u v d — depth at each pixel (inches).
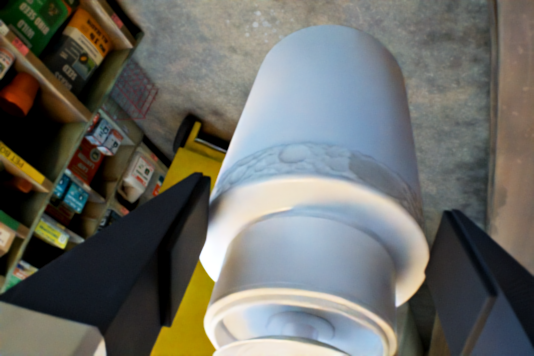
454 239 3.44
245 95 74.24
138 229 2.95
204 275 72.16
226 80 72.23
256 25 59.44
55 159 57.47
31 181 52.17
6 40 46.94
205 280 71.85
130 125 92.88
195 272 72.01
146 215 3.14
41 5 53.00
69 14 58.44
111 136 90.14
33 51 53.49
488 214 45.63
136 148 94.83
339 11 52.90
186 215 3.28
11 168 50.36
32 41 52.98
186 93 78.95
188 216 3.28
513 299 2.55
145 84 80.30
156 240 2.85
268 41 61.48
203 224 3.93
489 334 2.67
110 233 2.86
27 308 2.08
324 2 52.42
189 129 81.69
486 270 2.91
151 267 2.71
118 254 2.65
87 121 58.80
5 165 50.16
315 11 54.13
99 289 2.31
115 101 88.70
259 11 57.01
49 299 2.17
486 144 64.88
